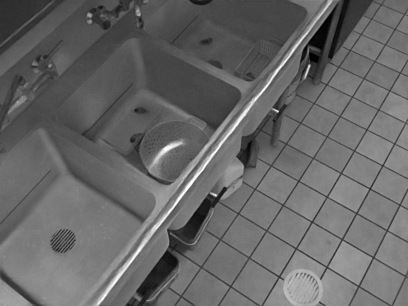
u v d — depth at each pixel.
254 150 2.346
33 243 1.581
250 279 2.098
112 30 1.670
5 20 1.338
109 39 1.647
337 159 2.404
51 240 1.585
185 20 1.934
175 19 1.861
